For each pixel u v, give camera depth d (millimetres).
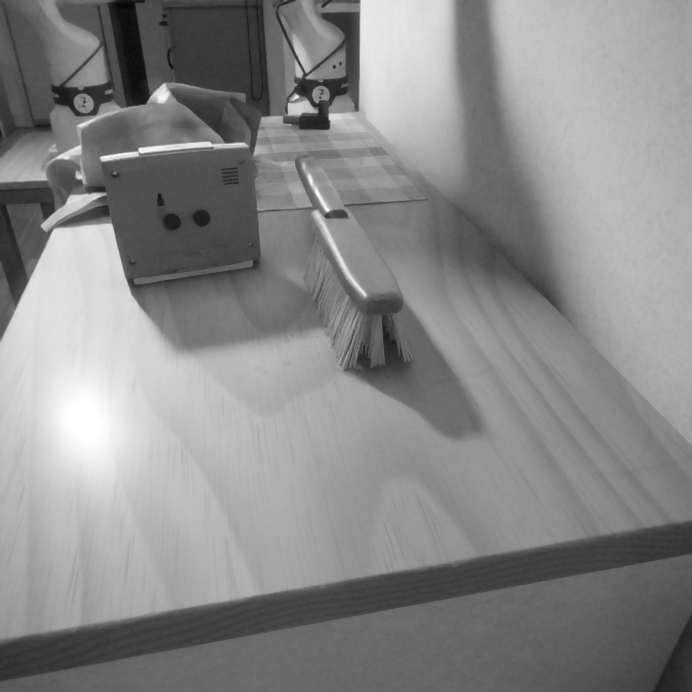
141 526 319
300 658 330
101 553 305
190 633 287
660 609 378
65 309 508
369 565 300
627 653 400
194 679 321
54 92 1269
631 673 416
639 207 423
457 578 306
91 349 458
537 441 374
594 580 347
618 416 394
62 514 326
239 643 312
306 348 459
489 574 310
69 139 1306
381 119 1036
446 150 763
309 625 316
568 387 419
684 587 370
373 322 429
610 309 468
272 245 615
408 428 384
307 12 1257
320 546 309
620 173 439
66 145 1315
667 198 396
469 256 594
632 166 426
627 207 436
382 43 982
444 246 613
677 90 377
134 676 309
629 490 341
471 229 649
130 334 475
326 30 1285
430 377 429
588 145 473
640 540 321
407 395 412
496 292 533
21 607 281
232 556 304
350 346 428
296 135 959
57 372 433
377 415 394
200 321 492
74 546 309
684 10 365
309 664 334
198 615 282
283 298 524
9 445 371
